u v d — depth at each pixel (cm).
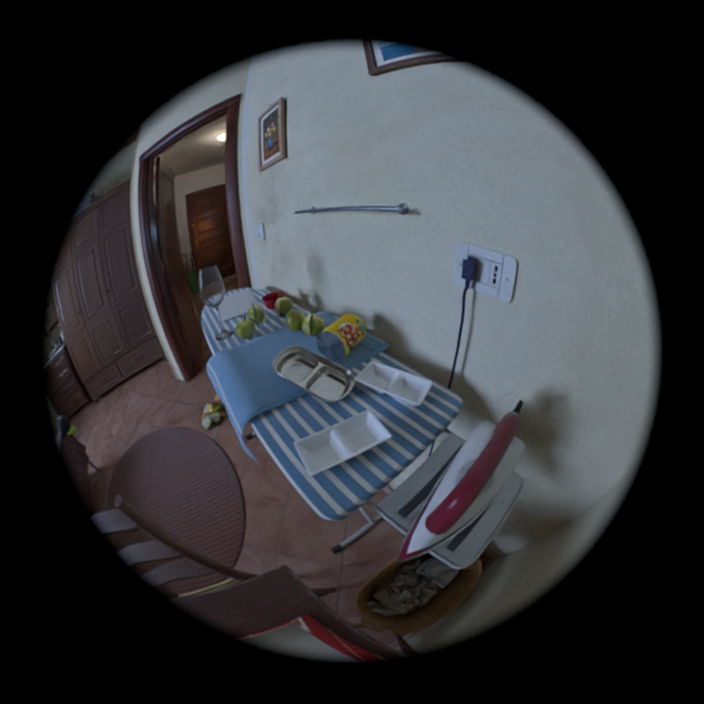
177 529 75.2
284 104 47.8
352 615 50.0
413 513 29.4
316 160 54.0
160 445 123.9
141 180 80.4
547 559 23.4
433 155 31.7
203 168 305.5
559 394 31.5
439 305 48.1
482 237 34.1
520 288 32.5
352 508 29.3
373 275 59.4
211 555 68.6
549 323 30.0
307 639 12.7
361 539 87.1
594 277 19.5
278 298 81.1
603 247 15.7
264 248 104.5
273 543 83.2
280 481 114.9
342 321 56.4
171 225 155.9
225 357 59.1
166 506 85.7
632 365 15.5
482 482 19.7
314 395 45.0
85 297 106.9
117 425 130.0
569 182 15.2
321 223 65.7
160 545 22.4
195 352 194.0
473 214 33.1
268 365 57.2
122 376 175.2
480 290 38.2
